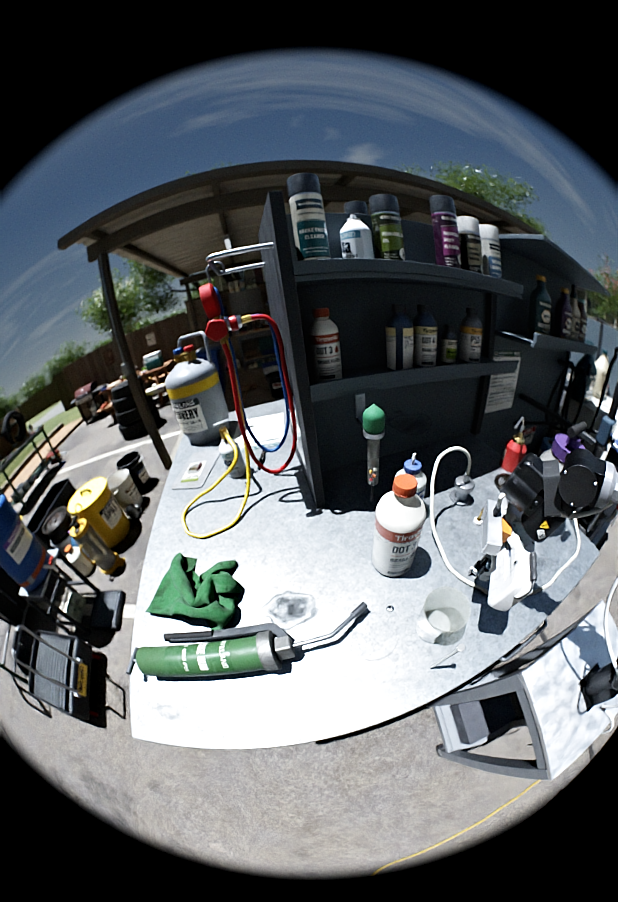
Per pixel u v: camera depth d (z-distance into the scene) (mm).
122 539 1801
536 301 494
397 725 693
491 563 329
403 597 434
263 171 1032
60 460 3569
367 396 679
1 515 625
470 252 408
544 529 240
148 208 1140
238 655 320
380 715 260
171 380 858
